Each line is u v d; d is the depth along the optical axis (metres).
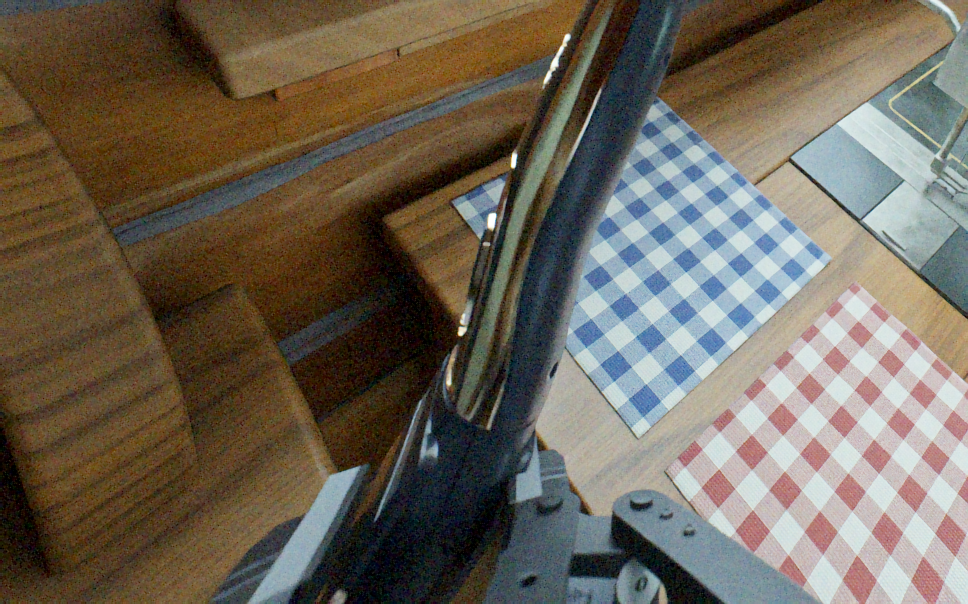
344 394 0.532
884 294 0.452
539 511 0.147
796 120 0.557
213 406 0.324
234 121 0.342
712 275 0.429
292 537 0.151
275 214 0.397
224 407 0.324
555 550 0.127
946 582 0.334
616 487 0.328
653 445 0.347
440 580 0.152
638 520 0.144
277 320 0.438
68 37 0.290
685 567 0.131
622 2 0.170
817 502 0.345
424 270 0.386
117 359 0.270
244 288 0.361
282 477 0.310
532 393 0.164
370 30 0.313
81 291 0.262
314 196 0.410
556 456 0.180
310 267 0.430
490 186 0.437
